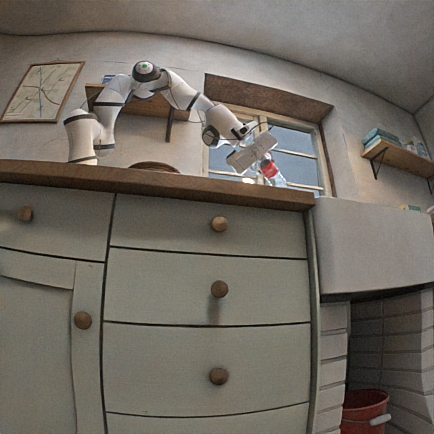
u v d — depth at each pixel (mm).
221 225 621
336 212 700
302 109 1948
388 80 1953
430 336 705
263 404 523
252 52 1867
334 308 655
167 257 600
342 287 628
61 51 1464
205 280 602
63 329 490
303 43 1762
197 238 633
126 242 588
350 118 1874
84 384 449
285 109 1961
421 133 2213
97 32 1602
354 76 2005
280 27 1644
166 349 527
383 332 904
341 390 571
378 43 1594
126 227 600
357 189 1616
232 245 648
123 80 1006
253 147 1017
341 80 2066
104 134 992
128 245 587
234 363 548
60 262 533
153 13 1528
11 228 522
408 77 1844
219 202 682
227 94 1836
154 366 507
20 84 1276
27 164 537
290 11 1493
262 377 549
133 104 1318
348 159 1709
